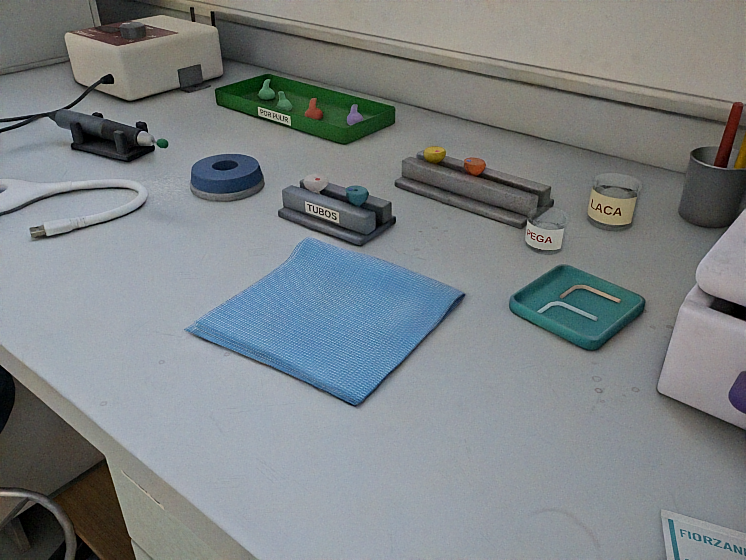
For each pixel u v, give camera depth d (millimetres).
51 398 454
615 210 603
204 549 430
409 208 659
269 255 583
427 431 406
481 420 413
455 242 601
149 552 515
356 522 351
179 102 938
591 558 333
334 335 477
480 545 340
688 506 360
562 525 349
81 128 779
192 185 686
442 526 349
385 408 423
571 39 703
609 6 665
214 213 651
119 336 487
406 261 574
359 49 943
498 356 465
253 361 462
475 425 410
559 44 713
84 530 1300
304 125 828
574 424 410
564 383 442
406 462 385
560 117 786
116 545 1271
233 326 487
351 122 847
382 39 860
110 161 761
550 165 746
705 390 399
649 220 635
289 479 375
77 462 1390
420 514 355
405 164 694
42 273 560
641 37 658
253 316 497
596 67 698
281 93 882
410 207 660
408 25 826
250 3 988
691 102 654
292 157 769
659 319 501
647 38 655
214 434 405
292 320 493
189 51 973
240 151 785
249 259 578
